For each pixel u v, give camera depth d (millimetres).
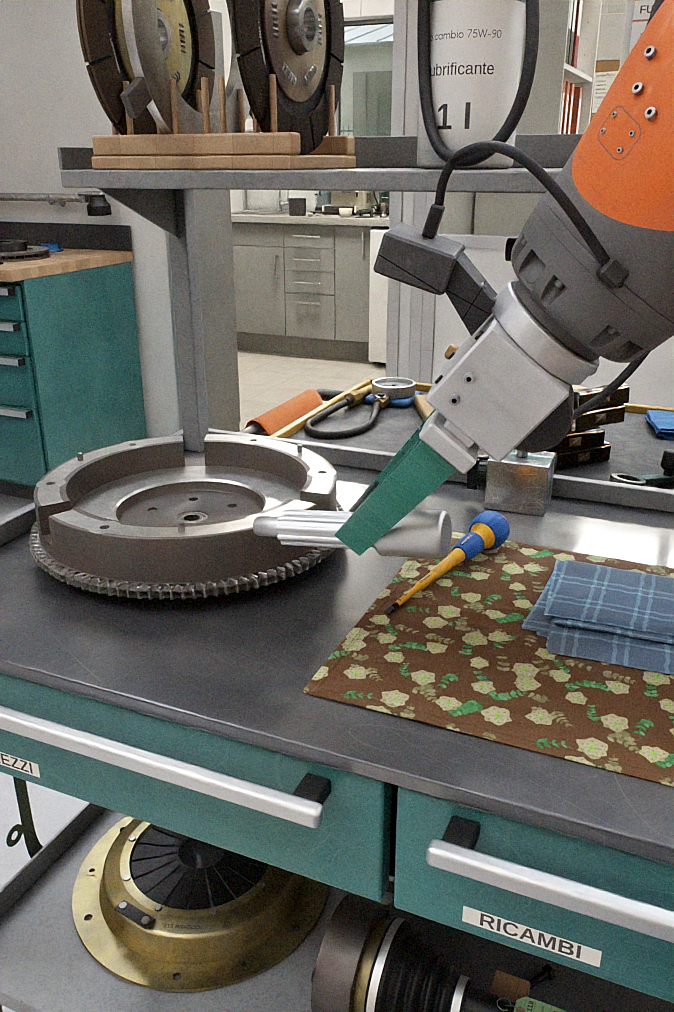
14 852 1652
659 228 396
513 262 459
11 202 3640
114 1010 804
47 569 734
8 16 3334
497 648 643
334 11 818
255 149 738
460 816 515
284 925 887
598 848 483
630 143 394
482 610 695
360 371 5376
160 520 810
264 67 716
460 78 704
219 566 692
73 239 3546
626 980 509
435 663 624
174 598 689
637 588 713
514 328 460
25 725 602
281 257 5494
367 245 5237
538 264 441
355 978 738
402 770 517
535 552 800
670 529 851
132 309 3520
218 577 696
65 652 642
